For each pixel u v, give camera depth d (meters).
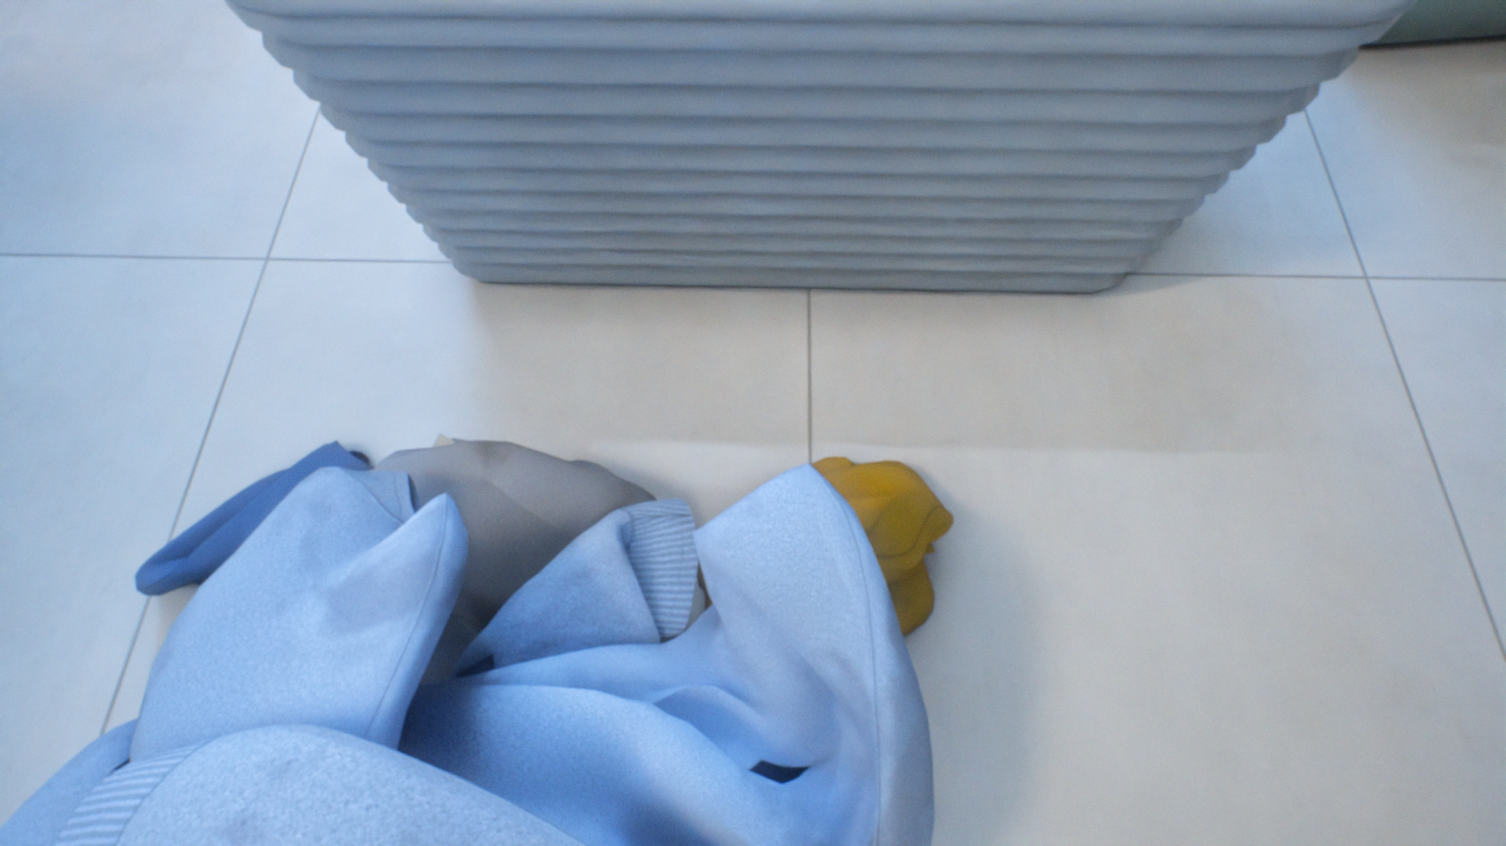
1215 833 0.406
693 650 0.329
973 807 0.412
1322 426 0.502
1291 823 0.407
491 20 0.311
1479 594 0.456
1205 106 0.351
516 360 0.527
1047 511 0.479
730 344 0.531
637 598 0.339
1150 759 0.421
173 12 0.675
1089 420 0.505
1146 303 0.542
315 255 0.566
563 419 0.509
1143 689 0.436
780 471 0.492
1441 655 0.442
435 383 0.521
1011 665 0.442
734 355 0.527
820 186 0.418
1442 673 0.438
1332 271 0.552
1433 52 0.641
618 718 0.271
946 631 0.450
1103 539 0.472
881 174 0.413
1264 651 0.443
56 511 0.485
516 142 0.395
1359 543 0.469
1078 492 0.484
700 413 0.510
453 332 0.537
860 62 0.331
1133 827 0.407
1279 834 0.405
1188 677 0.438
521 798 0.270
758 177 0.416
